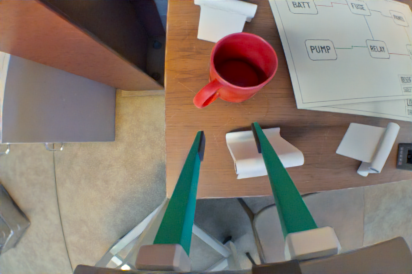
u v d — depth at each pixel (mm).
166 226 86
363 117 346
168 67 344
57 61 431
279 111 345
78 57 427
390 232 1087
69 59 431
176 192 106
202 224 1080
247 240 1081
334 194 606
